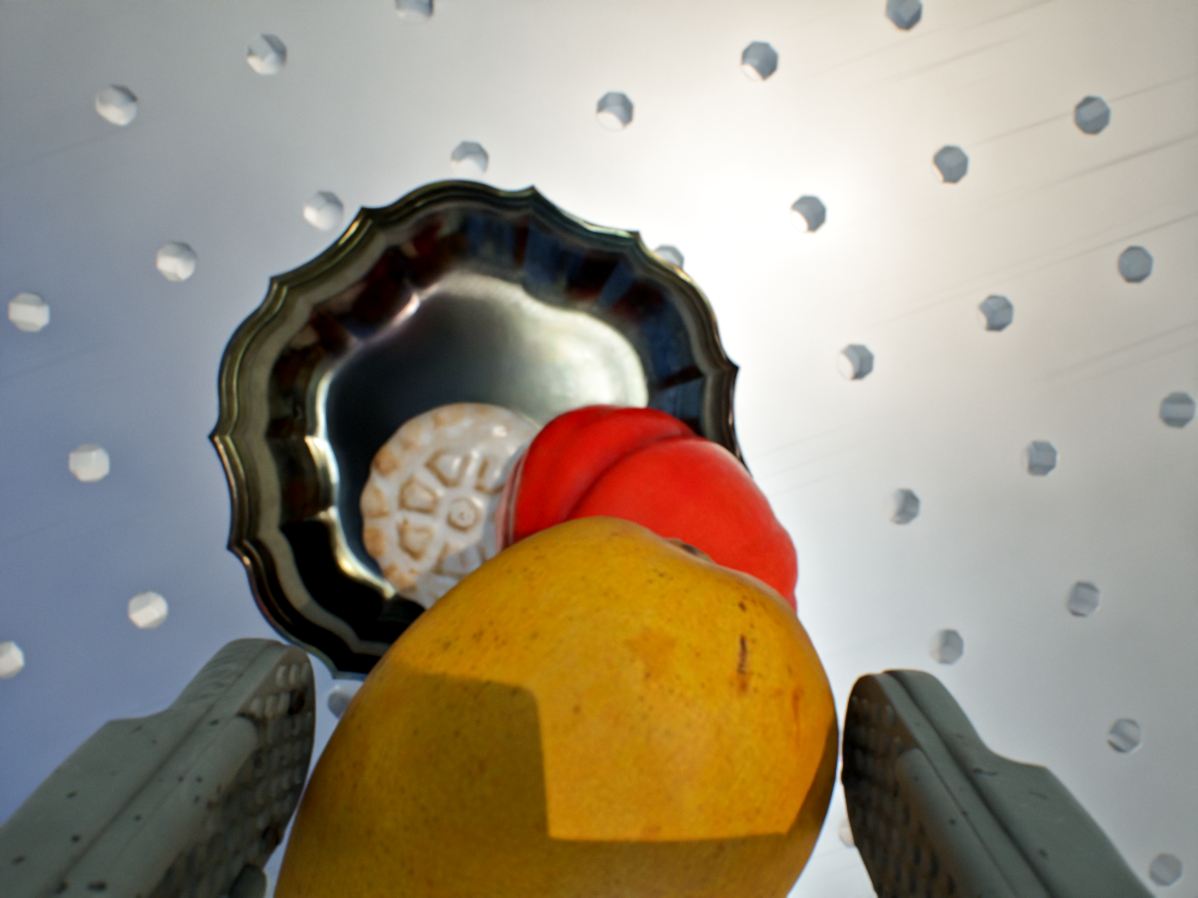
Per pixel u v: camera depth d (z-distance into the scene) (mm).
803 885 273
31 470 255
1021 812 84
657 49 253
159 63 248
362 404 256
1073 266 262
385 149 252
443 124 252
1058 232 261
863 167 257
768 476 263
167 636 260
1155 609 271
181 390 255
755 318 259
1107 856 79
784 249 258
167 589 259
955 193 259
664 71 253
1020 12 256
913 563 267
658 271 237
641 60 253
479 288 255
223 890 96
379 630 254
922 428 264
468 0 250
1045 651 270
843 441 263
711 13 253
